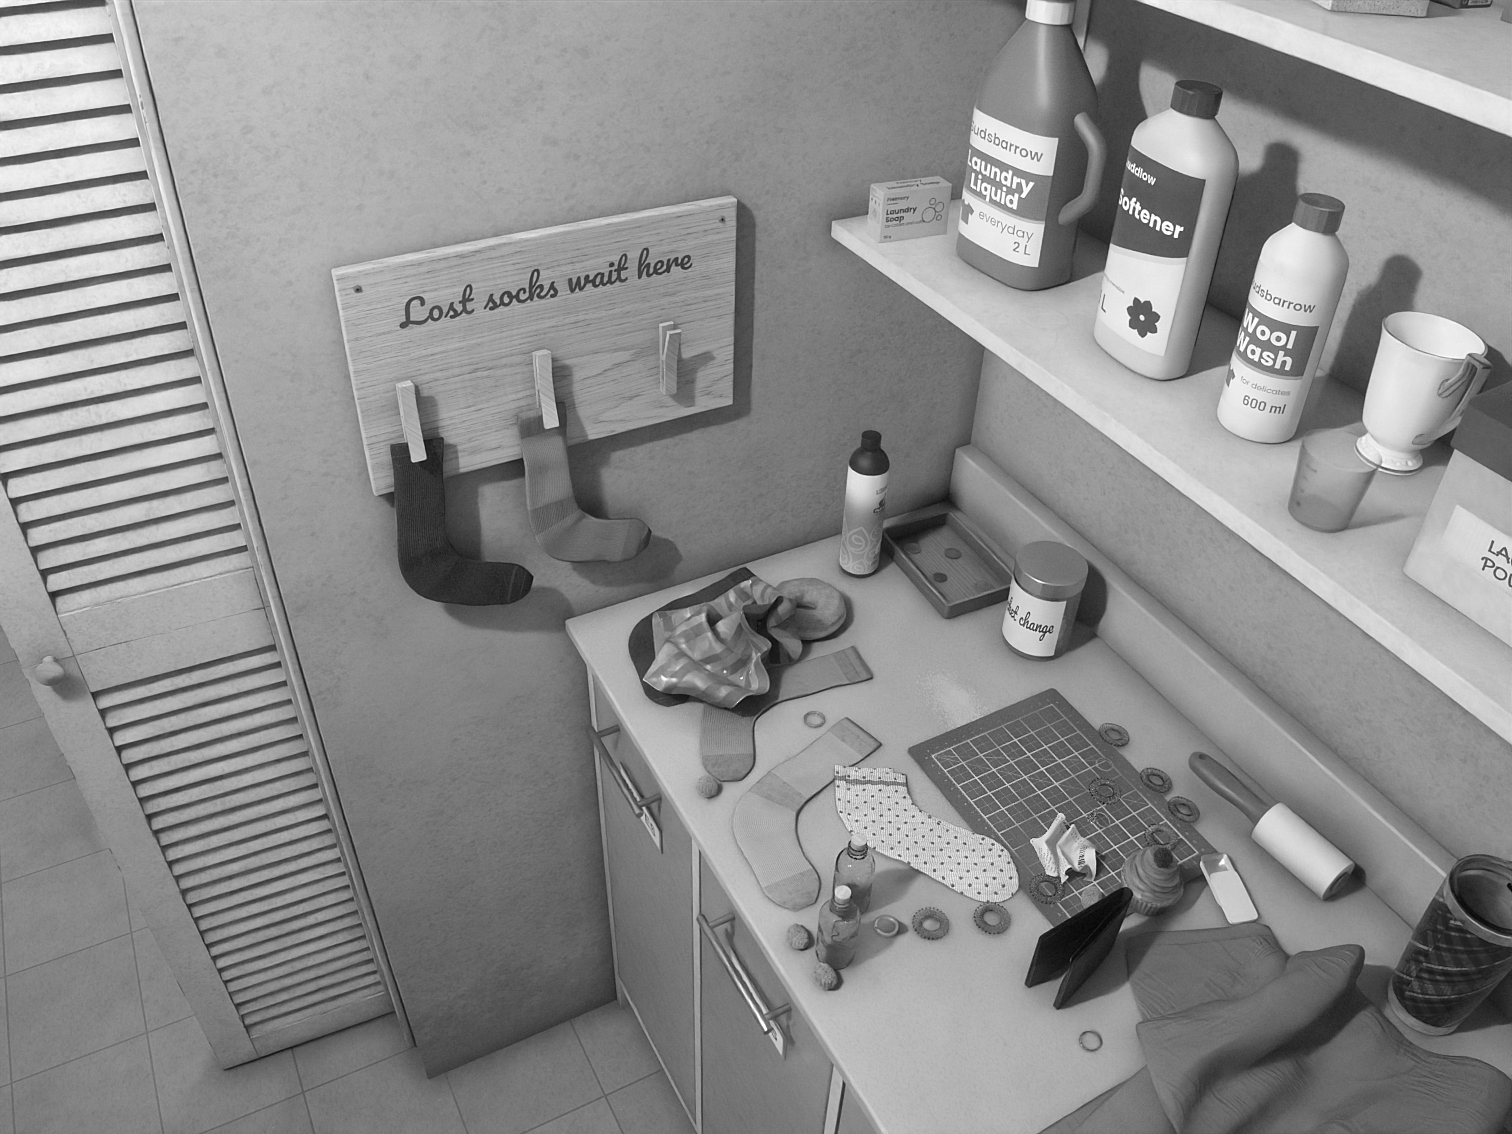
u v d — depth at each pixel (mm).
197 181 1017
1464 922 987
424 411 1242
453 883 1699
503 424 1300
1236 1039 991
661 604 1548
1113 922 1085
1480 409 785
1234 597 1331
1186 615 1411
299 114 1030
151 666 1433
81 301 1164
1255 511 939
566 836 1764
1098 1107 981
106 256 1157
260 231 1070
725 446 1497
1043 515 1580
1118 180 1316
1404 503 957
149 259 1172
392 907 1663
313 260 1110
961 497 1723
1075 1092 1031
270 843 1689
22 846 2274
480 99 1104
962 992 1111
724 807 1284
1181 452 1005
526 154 1158
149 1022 1993
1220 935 1157
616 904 1847
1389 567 886
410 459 1252
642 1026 1942
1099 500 1500
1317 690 1254
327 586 1319
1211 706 1366
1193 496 979
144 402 1256
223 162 1020
